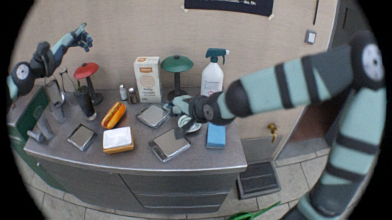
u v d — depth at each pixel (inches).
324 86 6.60
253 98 9.73
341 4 66.20
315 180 53.20
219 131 26.44
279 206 47.21
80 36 13.50
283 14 28.09
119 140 24.54
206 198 33.09
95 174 25.10
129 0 25.10
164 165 22.99
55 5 21.66
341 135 5.92
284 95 8.23
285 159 63.00
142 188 28.30
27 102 26.24
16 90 6.73
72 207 40.60
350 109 5.58
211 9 27.55
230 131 28.36
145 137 26.65
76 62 31.14
